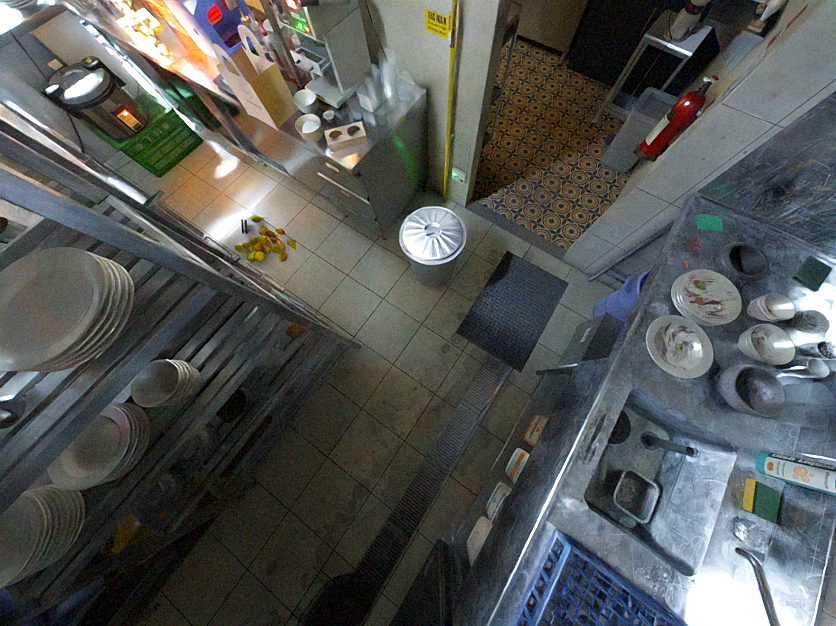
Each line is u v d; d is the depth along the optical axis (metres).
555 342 1.879
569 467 0.860
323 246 2.125
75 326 0.530
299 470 1.665
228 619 1.458
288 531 1.573
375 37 1.421
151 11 1.738
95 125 1.942
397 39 1.361
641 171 1.997
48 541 0.716
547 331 1.902
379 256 2.093
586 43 2.405
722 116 0.926
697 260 1.085
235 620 1.457
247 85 1.257
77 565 0.768
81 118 1.874
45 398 0.554
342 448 1.698
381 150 1.459
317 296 2.002
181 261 0.548
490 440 1.701
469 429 1.723
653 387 0.944
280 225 2.187
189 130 2.336
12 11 1.675
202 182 2.325
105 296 0.537
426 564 1.389
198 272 0.591
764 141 0.918
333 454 1.689
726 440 0.892
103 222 0.418
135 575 1.271
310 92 1.413
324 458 1.683
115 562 0.915
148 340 0.586
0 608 0.849
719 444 0.928
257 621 1.454
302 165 1.805
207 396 0.896
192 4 1.326
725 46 1.415
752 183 1.028
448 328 1.918
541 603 0.708
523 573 0.795
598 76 2.594
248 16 1.506
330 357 1.648
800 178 0.942
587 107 2.525
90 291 0.554
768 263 1.060
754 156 0.963
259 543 1.557
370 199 1.627
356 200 1.700
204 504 1.445
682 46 1.741
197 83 1.553
